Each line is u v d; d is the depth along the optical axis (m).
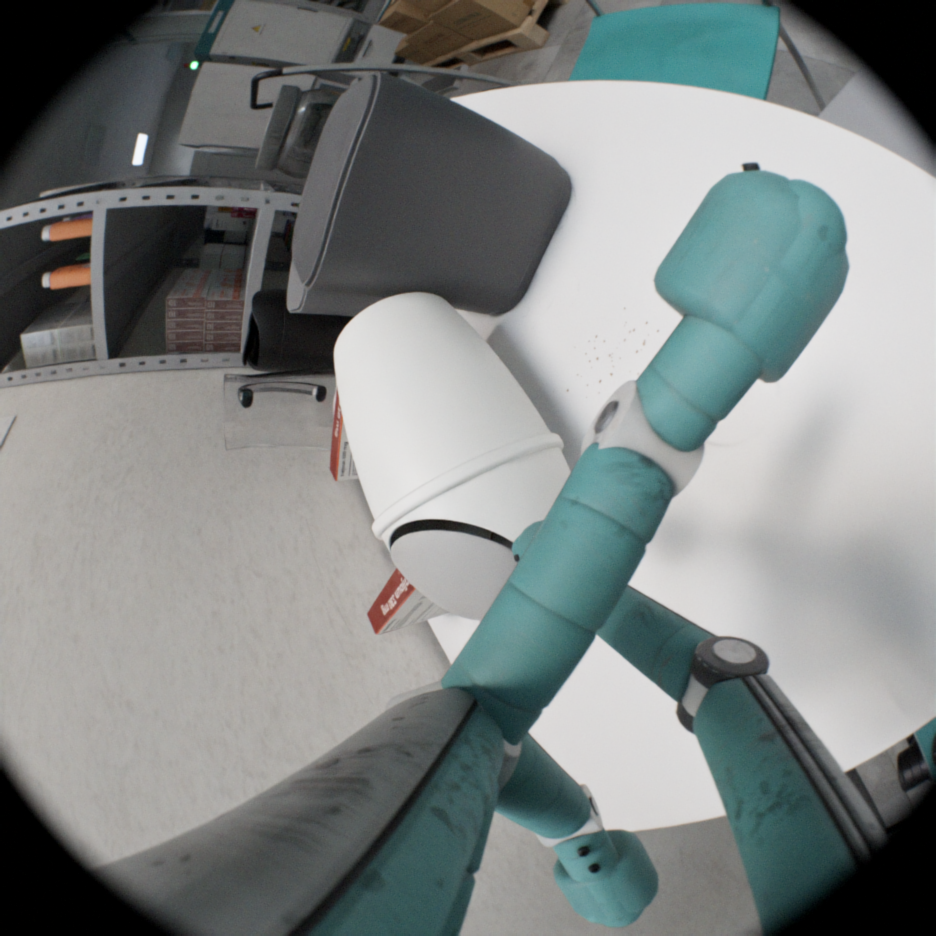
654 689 0.193
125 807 0.123
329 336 0.451
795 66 0.268
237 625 0.346
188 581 0.352
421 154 0.148
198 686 0.270
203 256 0.865
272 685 0.314
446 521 0.281
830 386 0.111
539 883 0.213
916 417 0.075
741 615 0.152
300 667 0.344
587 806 0.050
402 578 0.262
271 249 1.664
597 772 0.227
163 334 0.705
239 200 0.476
